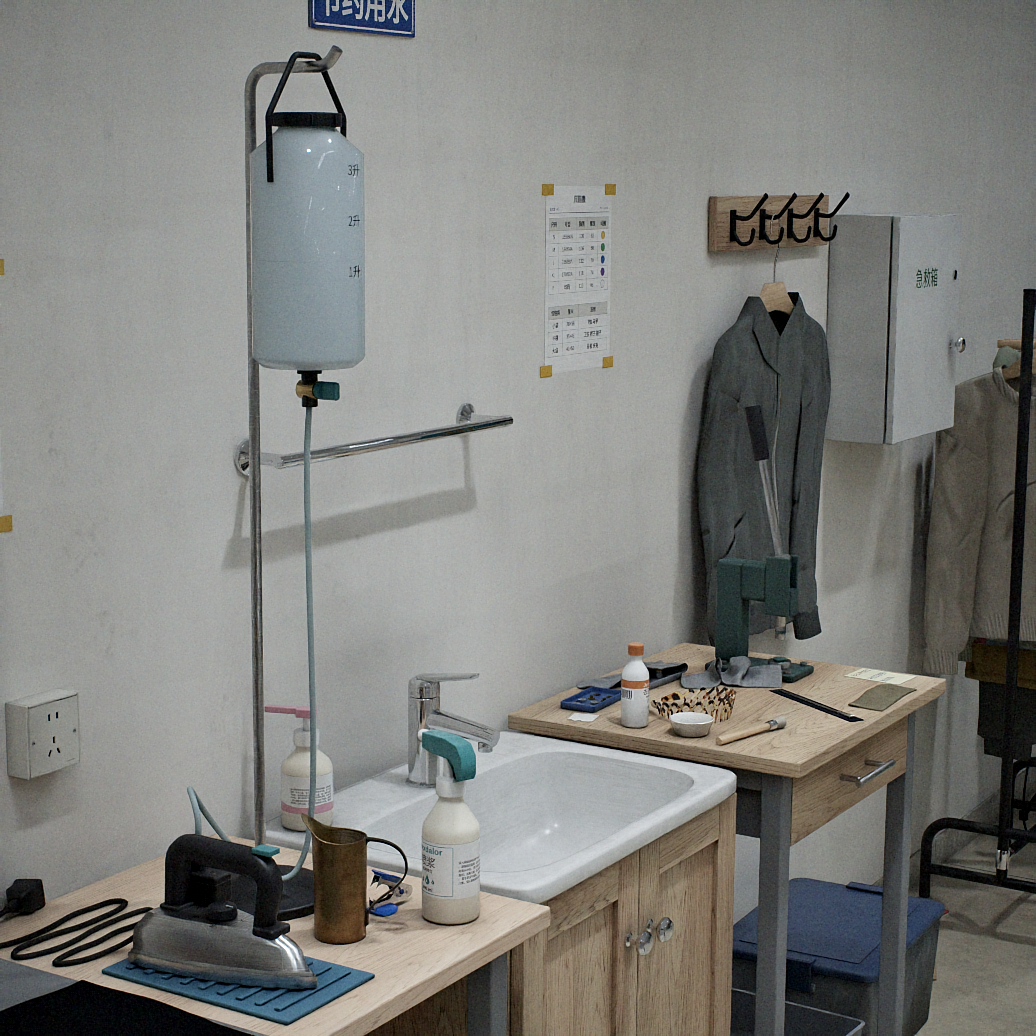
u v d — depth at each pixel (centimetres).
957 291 440.4
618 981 270.2
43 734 233.5
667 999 285.1
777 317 391.7
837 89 414.2
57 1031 199.1
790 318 389.2
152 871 248.9
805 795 310.0
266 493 269.5
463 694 315.1
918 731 489.0
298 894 236.6
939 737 502.1
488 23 303.9
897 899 350.4
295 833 266.8
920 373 426.0
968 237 487.1
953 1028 411.7
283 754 277.8
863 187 430.2
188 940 214.1
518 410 321.2
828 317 419.6
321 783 266.8
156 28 243.5
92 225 237.5
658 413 361.1
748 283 387.2
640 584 361.3
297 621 277.8
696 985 292.8
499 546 320.1
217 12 252.5
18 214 227.5
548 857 299.4
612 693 333.9
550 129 321.6
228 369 260.6
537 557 330.3
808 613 408.5
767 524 390.6
